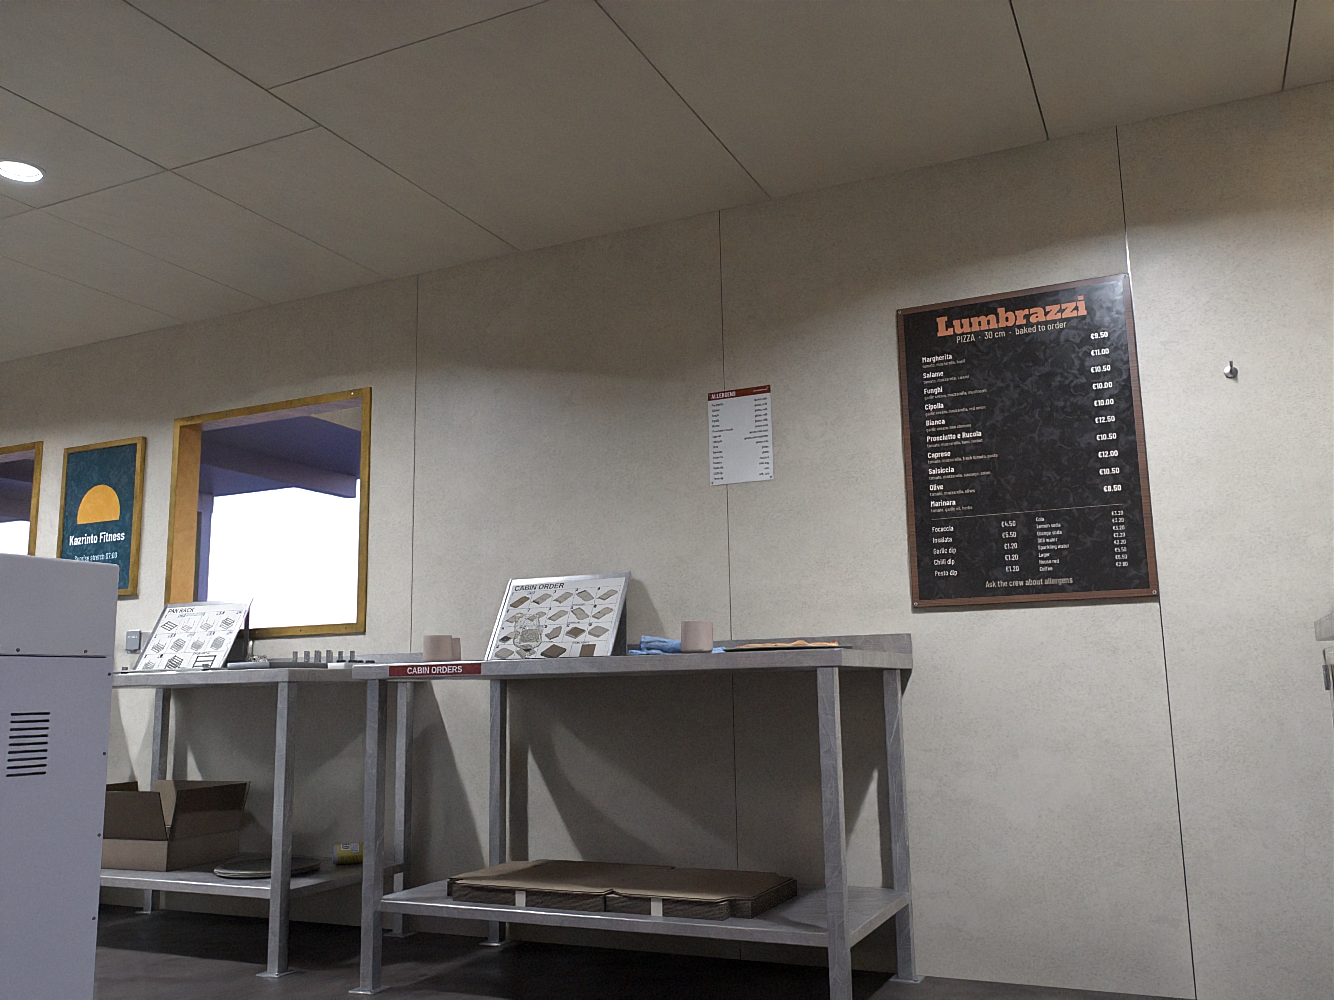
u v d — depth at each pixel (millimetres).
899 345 3272
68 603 2528
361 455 4080
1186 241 2993
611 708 3519
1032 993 2816
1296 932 2666
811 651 2541
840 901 2463
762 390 3452
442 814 3728
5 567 2405
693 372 3565
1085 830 2892
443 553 3878
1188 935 2760
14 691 2398
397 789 3728
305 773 3996
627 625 3536
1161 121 3064
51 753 2459
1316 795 2689
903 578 3186
